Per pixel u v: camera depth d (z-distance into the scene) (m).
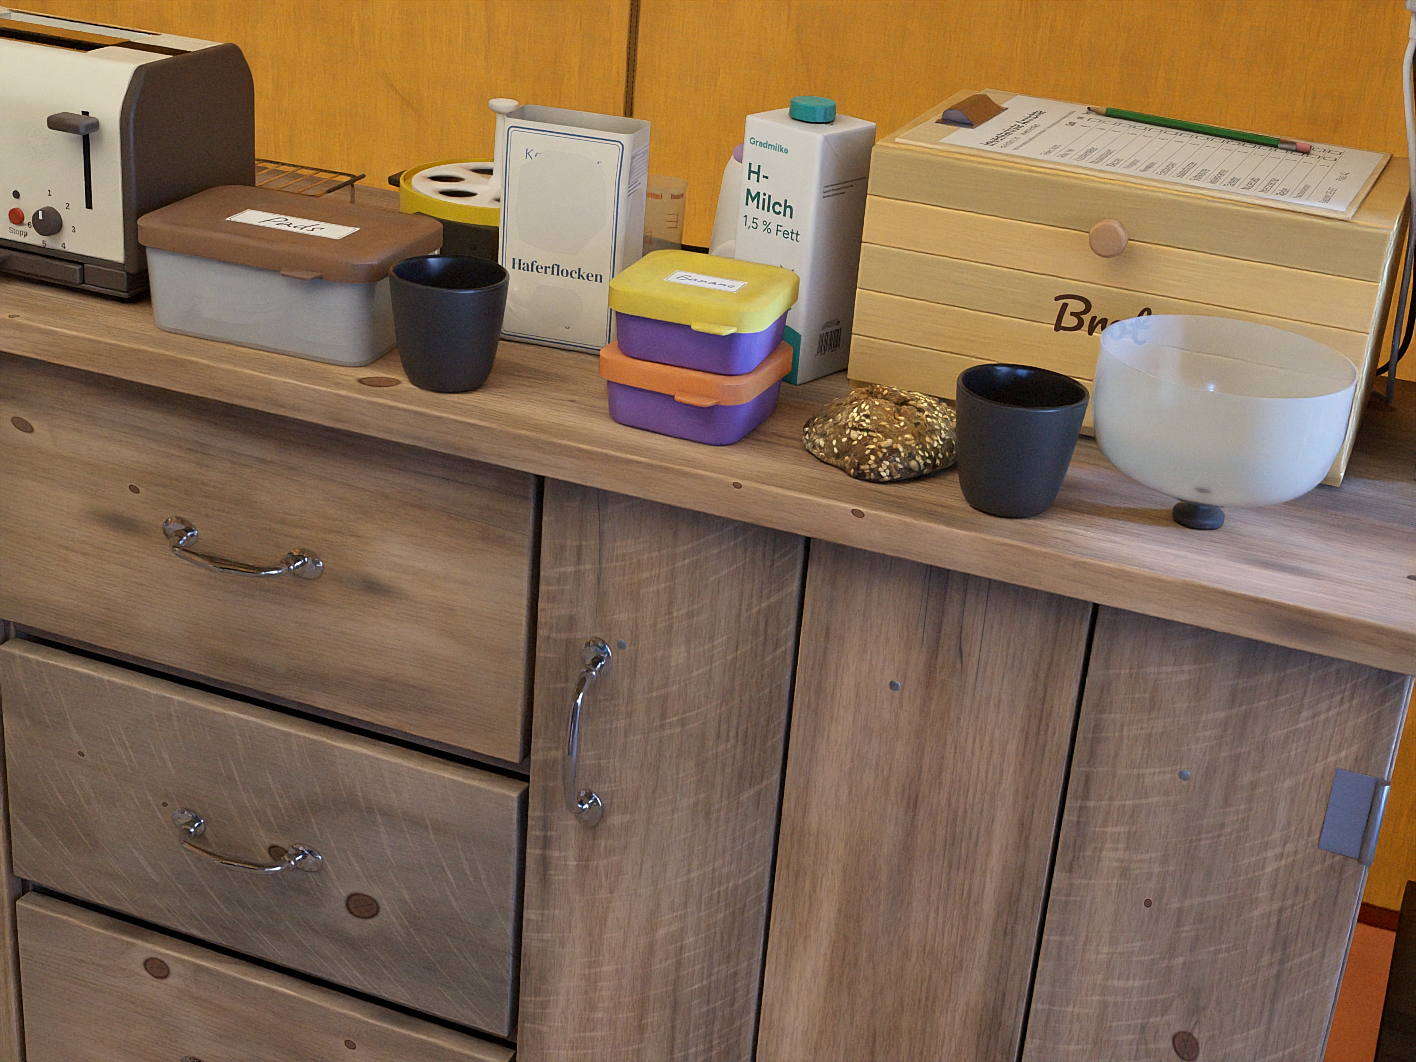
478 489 1.496
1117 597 1.308
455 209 1.723
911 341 1.510
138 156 1.558
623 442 1.428
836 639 1.427
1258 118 1.708
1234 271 1.404
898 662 1.415
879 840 1.471
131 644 1.676
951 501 1.375
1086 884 1.420
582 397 1.503
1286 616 1.270
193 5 2.068
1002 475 1.333
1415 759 1.857
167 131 1.585
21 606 1.708
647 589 1.471
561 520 1.479
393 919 1.672
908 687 1.419
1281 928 1.376
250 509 1.582
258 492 1.573
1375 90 1.682
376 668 1.589
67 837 1.782
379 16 1.995
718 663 1.470
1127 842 1.397
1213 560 1.318
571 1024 1.640
